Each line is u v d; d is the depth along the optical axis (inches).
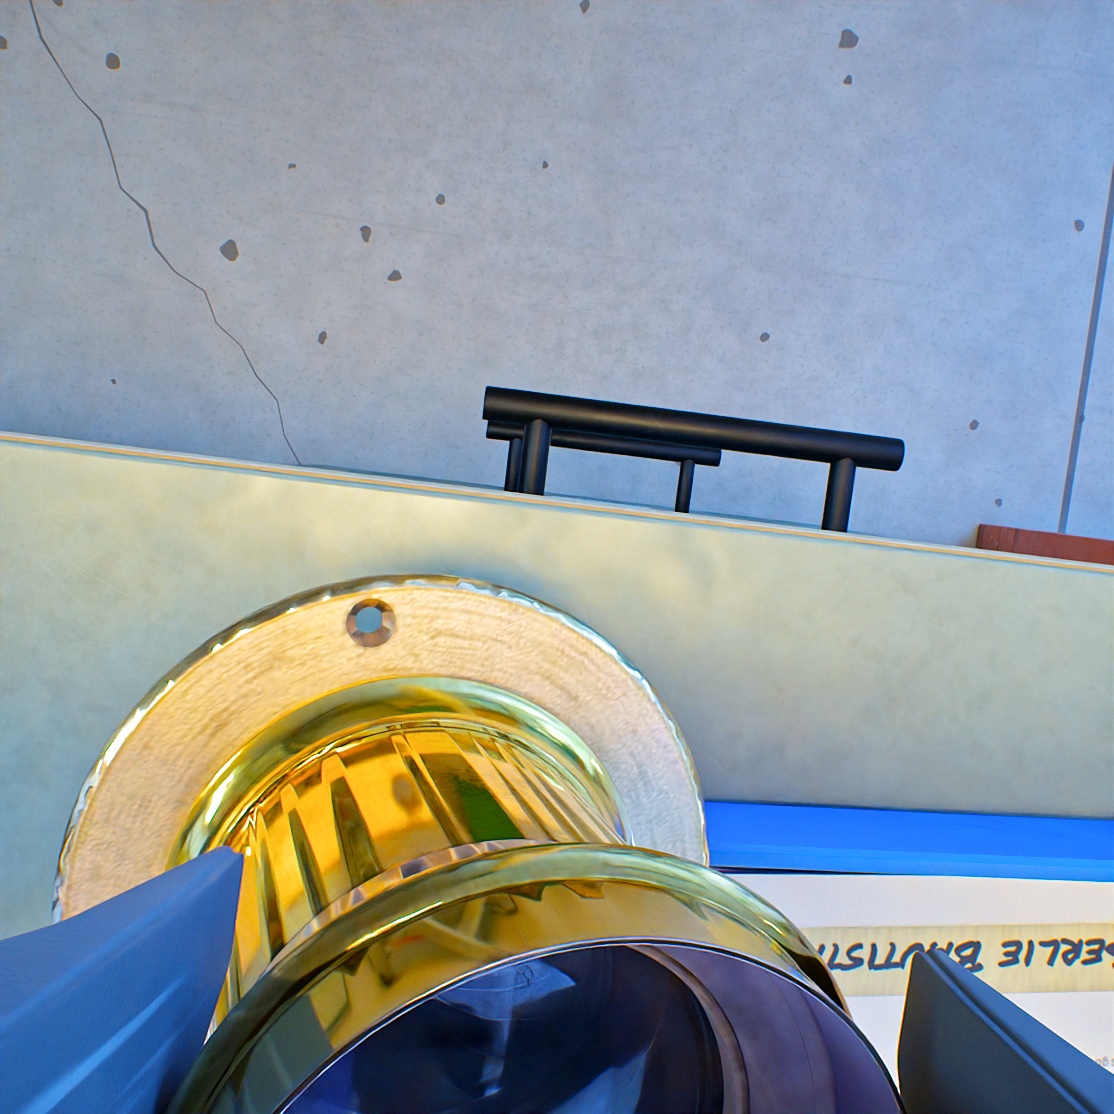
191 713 6.22
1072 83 43.93
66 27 41.57
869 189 43.85
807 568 8.97
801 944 4.43
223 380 43.08
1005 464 45.16
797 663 9.04
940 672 9.11
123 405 42.95
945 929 8.98
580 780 6.68
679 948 4.54
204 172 42.34
